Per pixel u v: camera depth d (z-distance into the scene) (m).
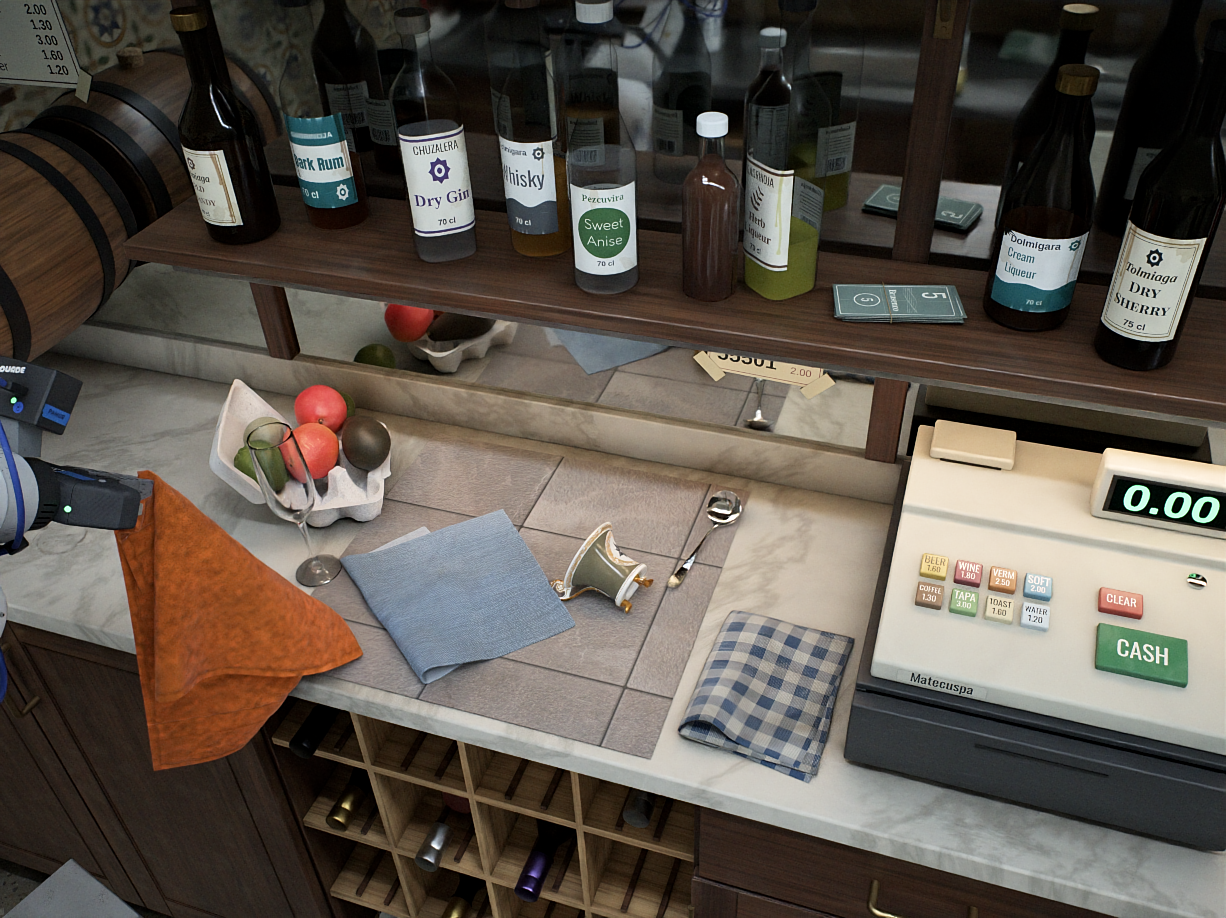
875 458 1.397
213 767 1.477
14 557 1.412
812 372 1.363
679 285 1.191
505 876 1.466
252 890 1.693
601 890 1.446
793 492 1.465
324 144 1.248
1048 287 1.056
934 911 1.139
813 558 1.363
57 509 0.874
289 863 1.582
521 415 1.553
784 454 1.443
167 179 1.513
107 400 1.691
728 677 1.190
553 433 1.554
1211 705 0.993
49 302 1.408
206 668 1.120
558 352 1.476
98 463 1.565
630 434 1.508
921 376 1.071
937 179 1.151
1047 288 1.057
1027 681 1.025
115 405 1.680
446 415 1.601
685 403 1.459
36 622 1.348
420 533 1.419
